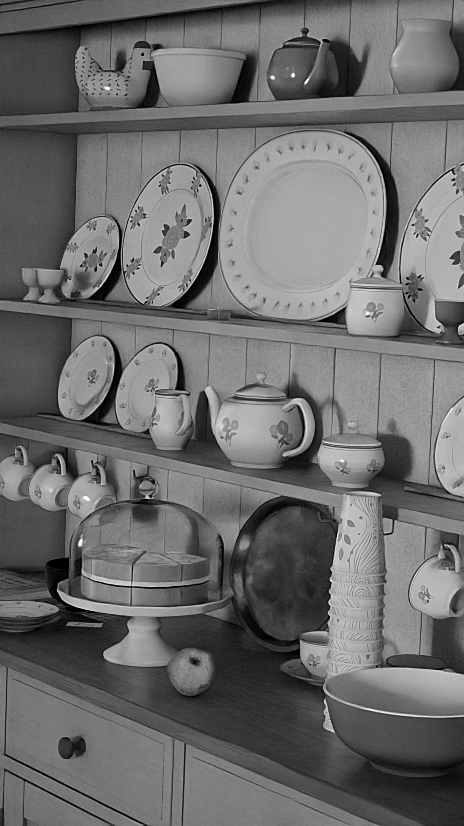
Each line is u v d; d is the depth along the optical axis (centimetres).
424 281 263.1
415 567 272.1
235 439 278.7
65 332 347.3
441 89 250.6
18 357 341.2
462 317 241.6
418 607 243.0
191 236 311.7
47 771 278.1
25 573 346.9
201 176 309.7
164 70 292.5
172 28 317.9
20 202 337.8
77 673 270.5
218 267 309.3
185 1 280.9
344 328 272.0
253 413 278.0
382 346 247.2
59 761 274.9
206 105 277.8
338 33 282.2
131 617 281.9
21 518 345.5
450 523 237.6
